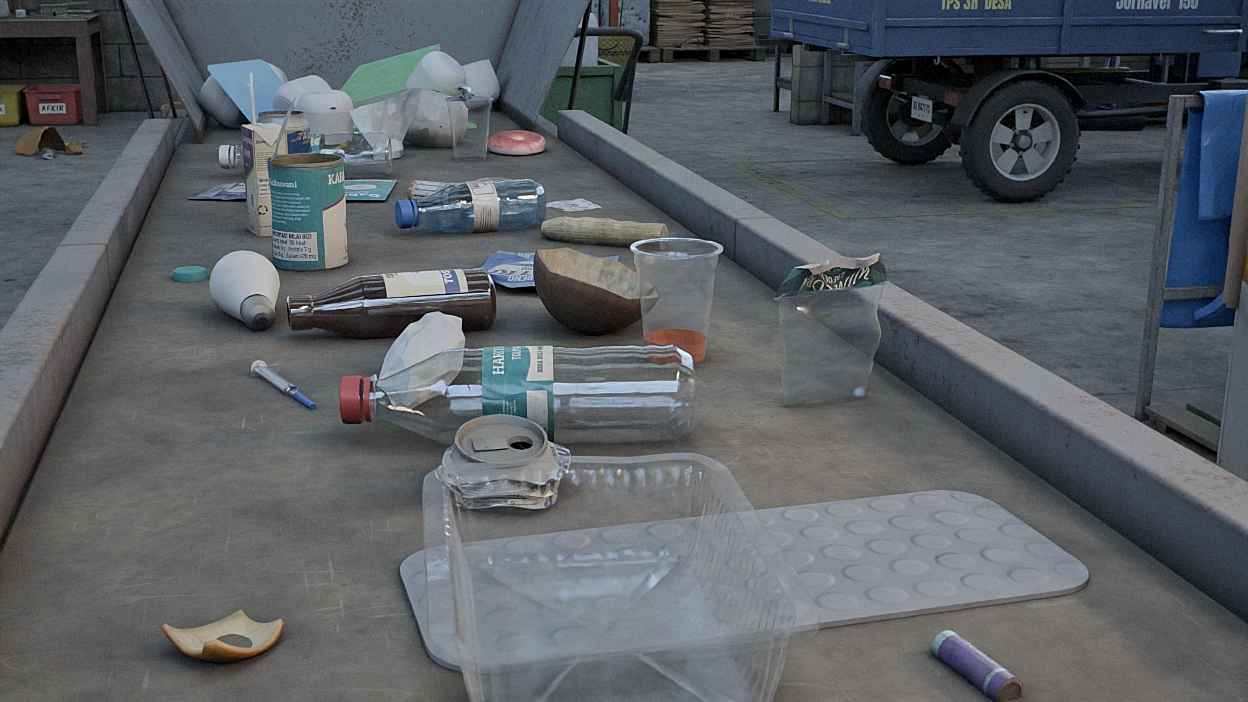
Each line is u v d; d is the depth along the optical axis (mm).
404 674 646
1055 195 6575
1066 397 906
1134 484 797
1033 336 4238
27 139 7586
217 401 1022
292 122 1713
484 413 912
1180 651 671
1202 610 712
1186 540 753
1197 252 3432
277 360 1122
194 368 1100
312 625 691
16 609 706
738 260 1474
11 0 9143
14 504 842
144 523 810
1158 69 7262
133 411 1000
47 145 7717
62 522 811
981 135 6226
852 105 8504
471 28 2896
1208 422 3366
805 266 977
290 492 856
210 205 1762
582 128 2198
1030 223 5923
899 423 984
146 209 1748
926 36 6017
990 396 956
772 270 1372
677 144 8125
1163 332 4289
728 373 1095
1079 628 693
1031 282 4905
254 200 1578
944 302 4628
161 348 1152
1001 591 724
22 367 956
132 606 710
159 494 852
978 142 6231
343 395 924
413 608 702
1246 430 1677
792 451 929
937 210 6195
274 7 2822
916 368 1067
